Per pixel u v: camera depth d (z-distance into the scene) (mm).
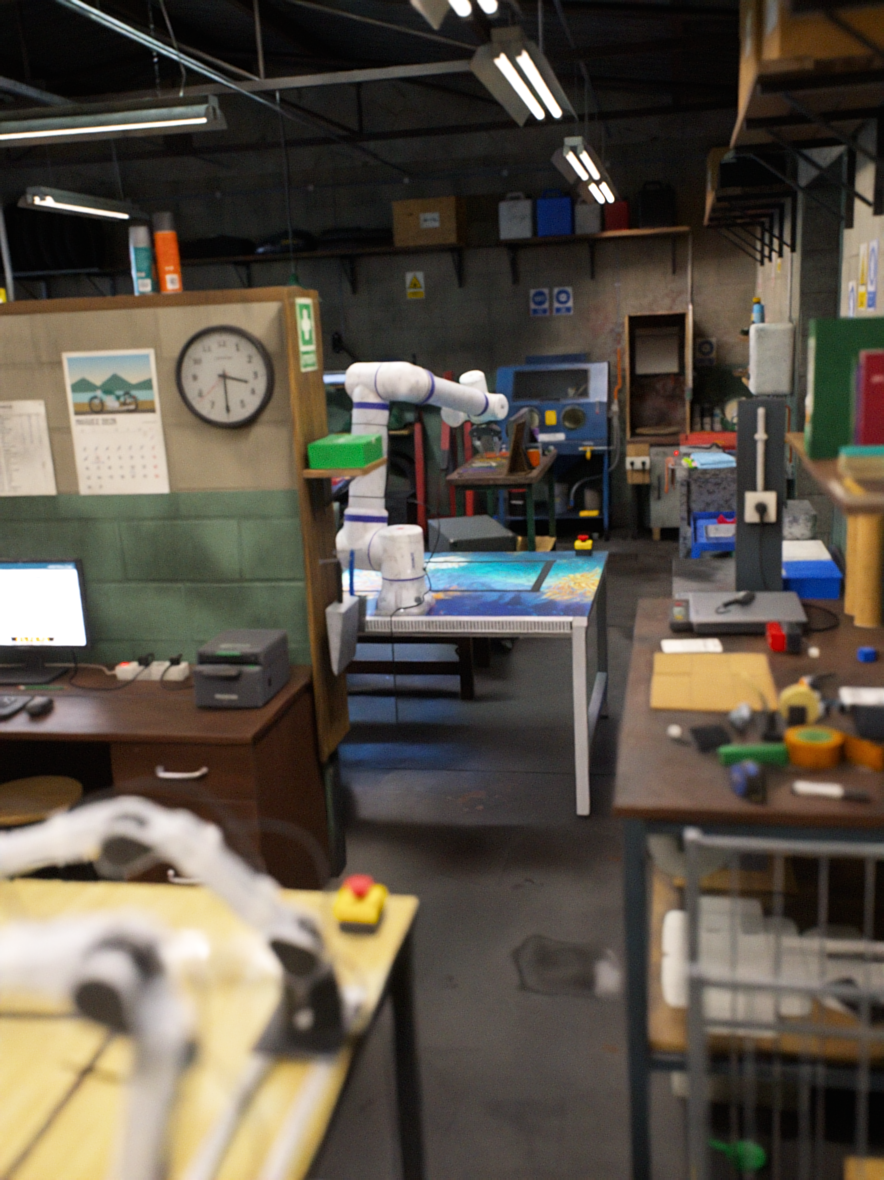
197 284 9853
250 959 1841
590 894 3629
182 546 3650
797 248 5887
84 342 3553
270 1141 1434
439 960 3305
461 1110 2685
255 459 3535
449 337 9538
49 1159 1427
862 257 3810
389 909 1971
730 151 6681
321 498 3601
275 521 3570
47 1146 1450
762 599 3390
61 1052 1634
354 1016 1631
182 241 9791
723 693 2737
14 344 3599
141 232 3458
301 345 3410
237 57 8120
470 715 5301
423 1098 2732
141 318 3499
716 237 8956
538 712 5293
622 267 9143
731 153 6633
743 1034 2320
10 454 3685
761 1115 2622
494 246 9298
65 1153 1436
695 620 3227
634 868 2206
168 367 3520
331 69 8514
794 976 2507
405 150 9276
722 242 8956
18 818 3311
